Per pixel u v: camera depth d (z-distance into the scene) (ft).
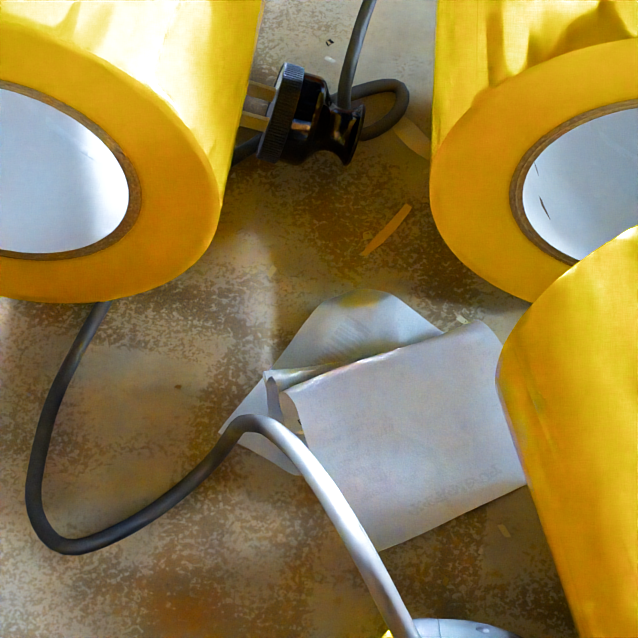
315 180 1.778
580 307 1.272
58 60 1.362
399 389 1.581
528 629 1.491
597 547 1.228
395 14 1.915
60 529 1.544
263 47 1.885
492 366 1.604
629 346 1.228
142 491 1.567
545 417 1.299
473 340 1.609
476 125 1.434
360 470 1.568
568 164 1.653
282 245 1.729
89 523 1.547
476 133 1.443
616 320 1.243
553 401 1.288
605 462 1.225
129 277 1.624
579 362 1.263
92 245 1.586
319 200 1.763
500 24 1.424
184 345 1.659
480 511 1.558
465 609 1.502
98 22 1.366
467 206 1.533
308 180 1.778
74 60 1.360
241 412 1.612
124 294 1.652
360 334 1.649
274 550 1.533
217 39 1.485
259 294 1.695
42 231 1.625
